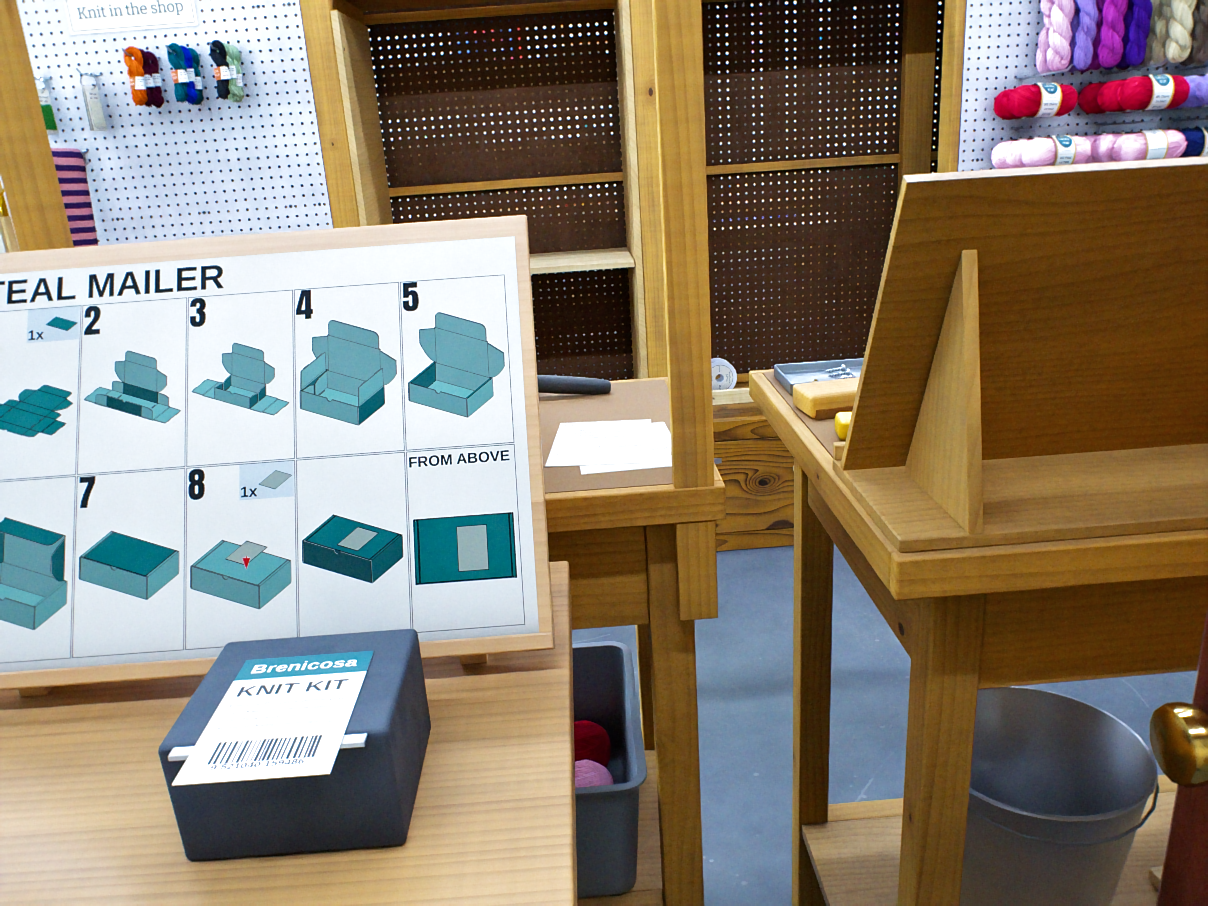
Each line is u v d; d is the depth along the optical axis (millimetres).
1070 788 1260
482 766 570
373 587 671
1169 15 2278
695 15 746
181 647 662
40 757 605
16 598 668
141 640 663
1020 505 759
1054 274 709
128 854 515
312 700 512
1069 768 1257
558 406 1166
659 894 1115
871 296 3033
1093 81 2451
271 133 2411
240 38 2335
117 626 665
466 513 681
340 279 715
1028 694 1270
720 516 886
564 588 786
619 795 1053
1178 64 2445
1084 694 2035
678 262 809
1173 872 449
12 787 577
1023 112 2315
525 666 674
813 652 1313
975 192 652
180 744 483
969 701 811
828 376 1204
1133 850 1312
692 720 994
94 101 2316
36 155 759
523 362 703
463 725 611
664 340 2636
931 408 771
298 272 715
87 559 674
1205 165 648
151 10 2304
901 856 912
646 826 1225
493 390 699
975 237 680
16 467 686
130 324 707
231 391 698
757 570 2704
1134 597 794
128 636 663
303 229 2492
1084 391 804
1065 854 1060
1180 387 808
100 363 701
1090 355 774
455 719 618
